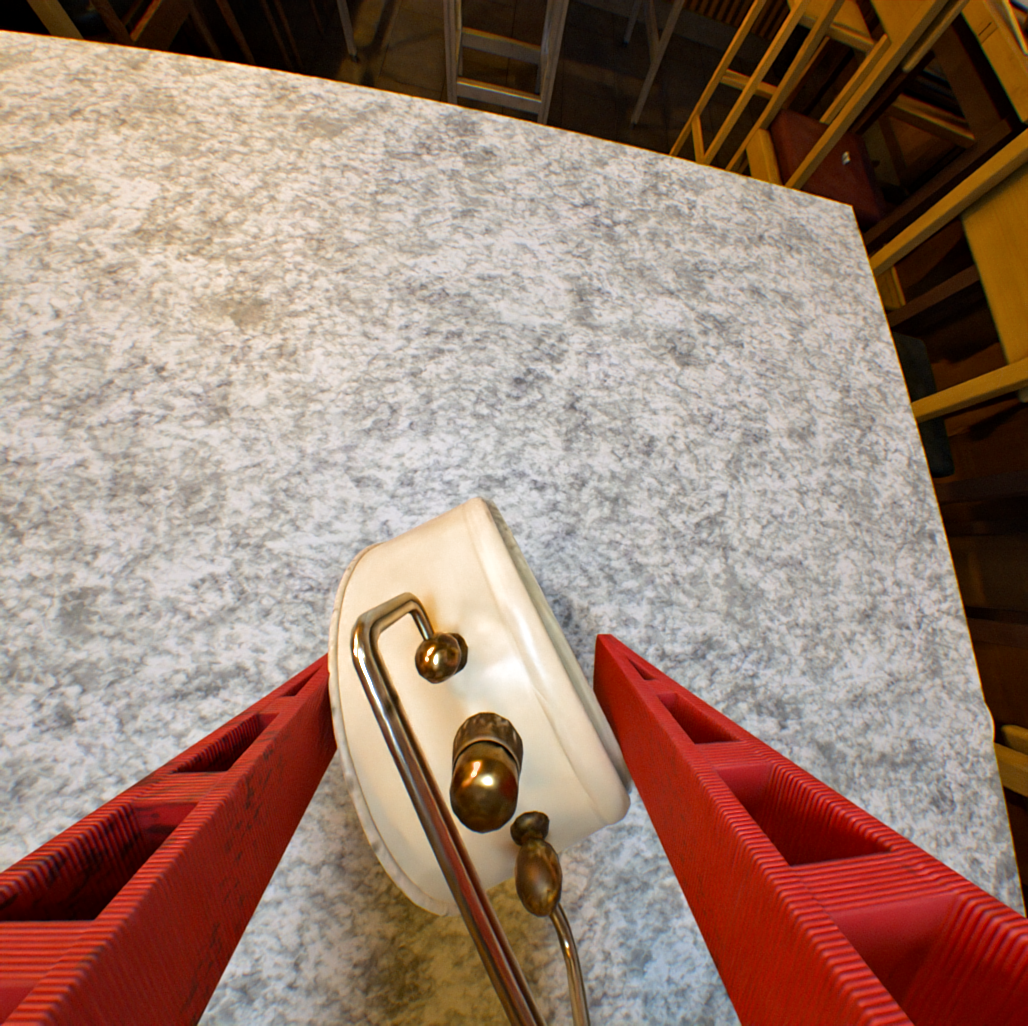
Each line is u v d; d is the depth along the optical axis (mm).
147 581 141
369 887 131
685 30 1555
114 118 187
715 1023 140
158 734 131
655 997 138
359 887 131
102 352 158
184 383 161
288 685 52
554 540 175
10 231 163
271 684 141
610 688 62
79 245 167
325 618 150
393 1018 123
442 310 194
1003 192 387
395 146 216
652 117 1382
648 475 193
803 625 189
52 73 187
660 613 176
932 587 210
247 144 198
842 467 219
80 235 169
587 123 1303
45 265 162
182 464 154
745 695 174
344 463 166
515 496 177
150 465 151
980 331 920
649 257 231
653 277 227
